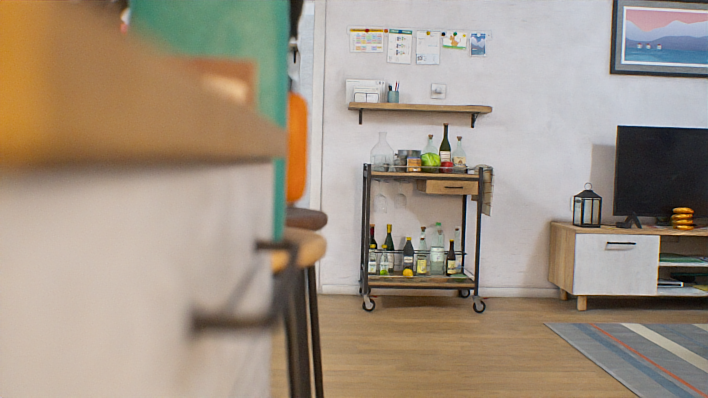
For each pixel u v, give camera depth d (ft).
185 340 0.814
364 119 12.792
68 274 0.434
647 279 11.852
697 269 13.266
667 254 12.790
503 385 7.893
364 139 12.815
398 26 12.719
